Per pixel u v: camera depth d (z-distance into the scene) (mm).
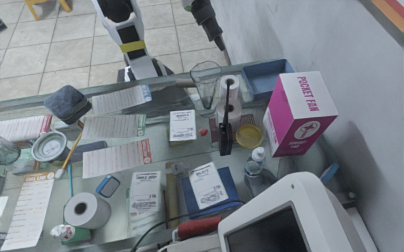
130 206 562
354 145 576
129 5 985
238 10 1367
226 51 1882
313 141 555
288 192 205
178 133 672
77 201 499
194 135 667
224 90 667
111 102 737
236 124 645
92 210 488
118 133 676
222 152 601
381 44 450
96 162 628
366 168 549
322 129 502
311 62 701
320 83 494
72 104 672
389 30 428
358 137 557
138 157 635
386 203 507
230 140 545
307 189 184
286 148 579
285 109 492
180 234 451
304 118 451
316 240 173
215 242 434
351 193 572
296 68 799
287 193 206
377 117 490
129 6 989
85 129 679
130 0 982
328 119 464
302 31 721
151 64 1053
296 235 202
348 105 573
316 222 173
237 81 670
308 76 506
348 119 582
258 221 269
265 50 1055
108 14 958
